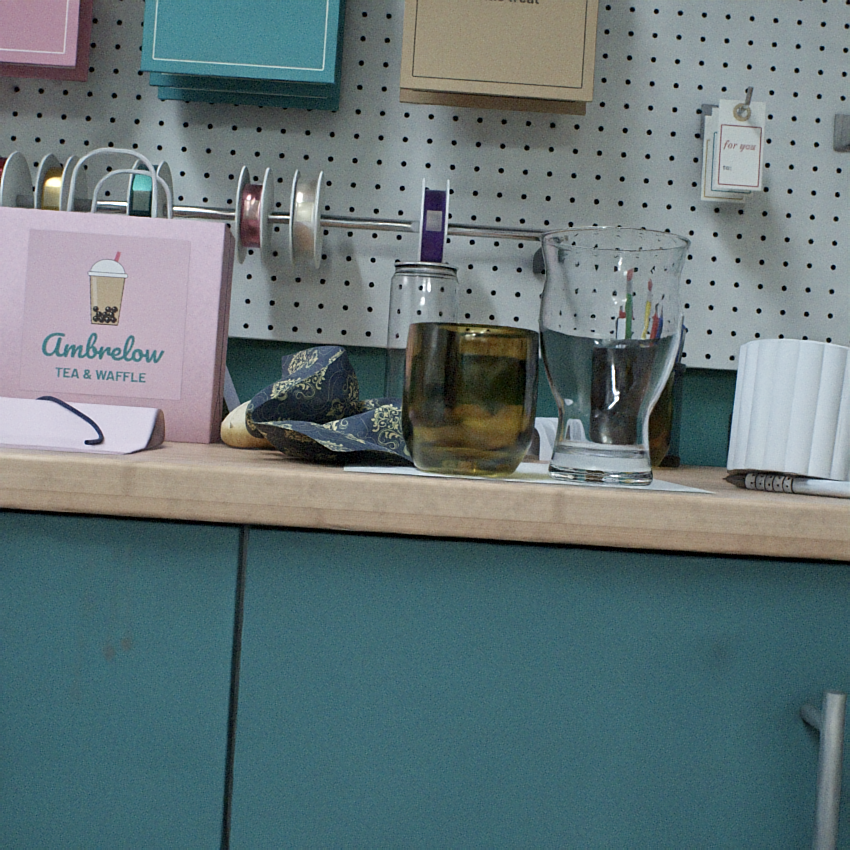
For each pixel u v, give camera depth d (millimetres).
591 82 1094
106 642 644
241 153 1205
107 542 644
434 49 1091
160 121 1203
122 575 644
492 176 1210
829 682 652
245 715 645
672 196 1214
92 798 643
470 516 631
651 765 650
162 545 644
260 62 1088
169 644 644
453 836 647
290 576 646
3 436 749
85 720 643
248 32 1088
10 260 925
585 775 649
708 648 651
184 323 935
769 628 651
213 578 645
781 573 651
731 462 761
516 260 1211
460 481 634
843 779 652
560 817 649
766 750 651
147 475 627
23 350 927
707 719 650
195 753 645
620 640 649
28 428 770
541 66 1093
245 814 645
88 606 643
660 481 769
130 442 765
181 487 628
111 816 644
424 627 647
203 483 628
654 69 1214
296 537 646
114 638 644
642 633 650
